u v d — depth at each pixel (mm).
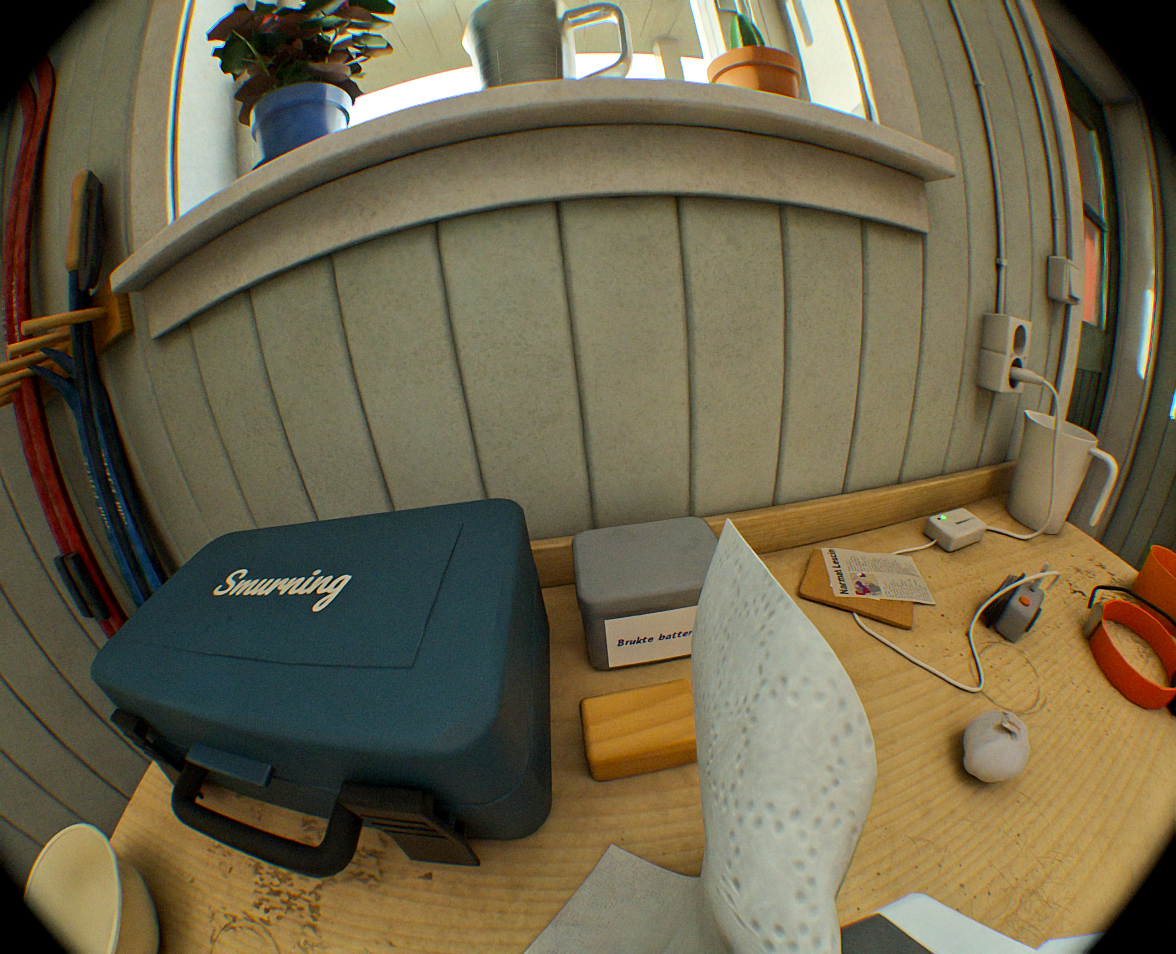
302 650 145
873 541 352
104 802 189
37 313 158
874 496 349
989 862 66
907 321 280
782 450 338
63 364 177
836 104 210
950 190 209
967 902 55
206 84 138
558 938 104
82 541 250
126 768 271
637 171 218
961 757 131
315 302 250
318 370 276
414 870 137
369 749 106
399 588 187
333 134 160
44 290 150
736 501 357
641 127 201
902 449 344
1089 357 407
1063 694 118
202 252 200
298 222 209
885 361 299
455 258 249
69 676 230
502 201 223
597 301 272
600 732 185
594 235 249
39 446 184
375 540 236
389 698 125
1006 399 320
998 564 262
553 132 201
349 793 106
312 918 95
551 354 288
